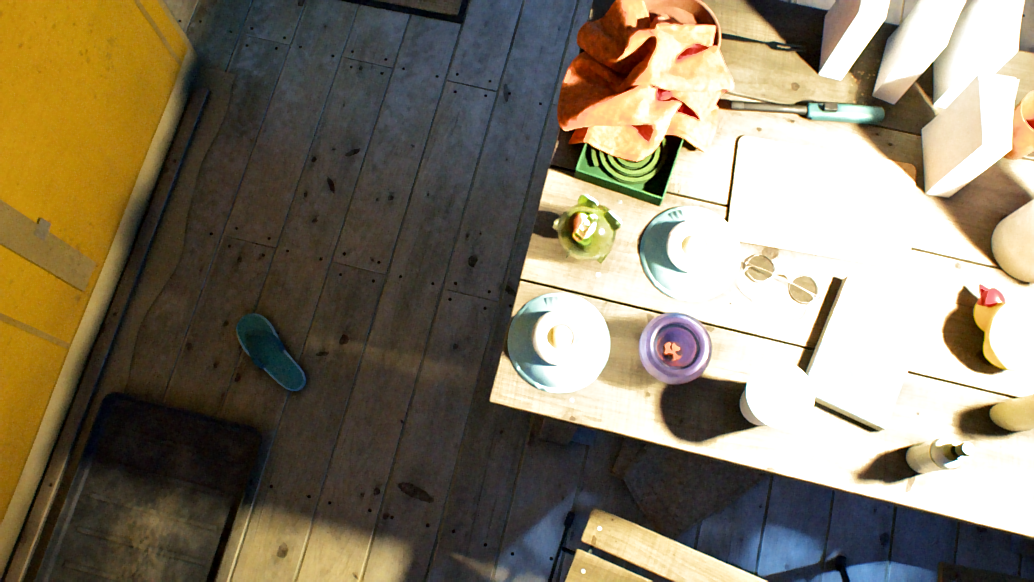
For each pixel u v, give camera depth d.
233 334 2.063
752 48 1.423
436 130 2.207
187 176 2.173
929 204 1.347
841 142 1.376
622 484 1.965
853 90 1.401
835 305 1.282
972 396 1.265
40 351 1.850
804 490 1.960
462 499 1.957
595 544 1.490
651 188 1.352
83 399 2.003
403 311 2.077
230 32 2.287
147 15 1.954
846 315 1.276
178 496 1.954
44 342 1.856
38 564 1.919
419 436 1.996
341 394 2.023
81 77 1.767
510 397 1.267
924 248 1.328
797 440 1.248
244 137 2.204
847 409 1.238
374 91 2.238
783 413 1.237
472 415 2.009
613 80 1.372
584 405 1.263
